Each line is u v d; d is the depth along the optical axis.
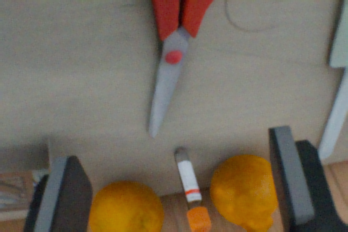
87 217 0.141
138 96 0.296
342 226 0.096
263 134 0.385
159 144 0.355
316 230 0.095
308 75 0.324
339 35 0.282
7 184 0.303
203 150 0.382
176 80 0.279
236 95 0.323
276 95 0.337
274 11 0.257
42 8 0.213
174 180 0.419
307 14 0.266
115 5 0.225
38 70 0.250
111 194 0.354
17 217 0.406
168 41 0.247
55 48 0.239
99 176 0.376
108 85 0.278
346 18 0.268
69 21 0.226
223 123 0.352
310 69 0.318
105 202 0.351
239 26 0.262
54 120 0.294
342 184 0.481
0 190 0.312
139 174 0.391
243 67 0.297
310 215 0.102
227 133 0.368
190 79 0.294
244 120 0.357
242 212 0.370
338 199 0.468
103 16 0.229
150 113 0.316
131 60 0.264
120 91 0.286
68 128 0.306
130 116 0.313
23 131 0.295
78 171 0.140
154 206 0.361
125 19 0.235
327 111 0.379
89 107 0.292
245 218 0.373
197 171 0.414
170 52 0.254
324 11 0.267
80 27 0.231
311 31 0.281
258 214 0.371
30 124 0.291
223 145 0.384
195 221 0.323
